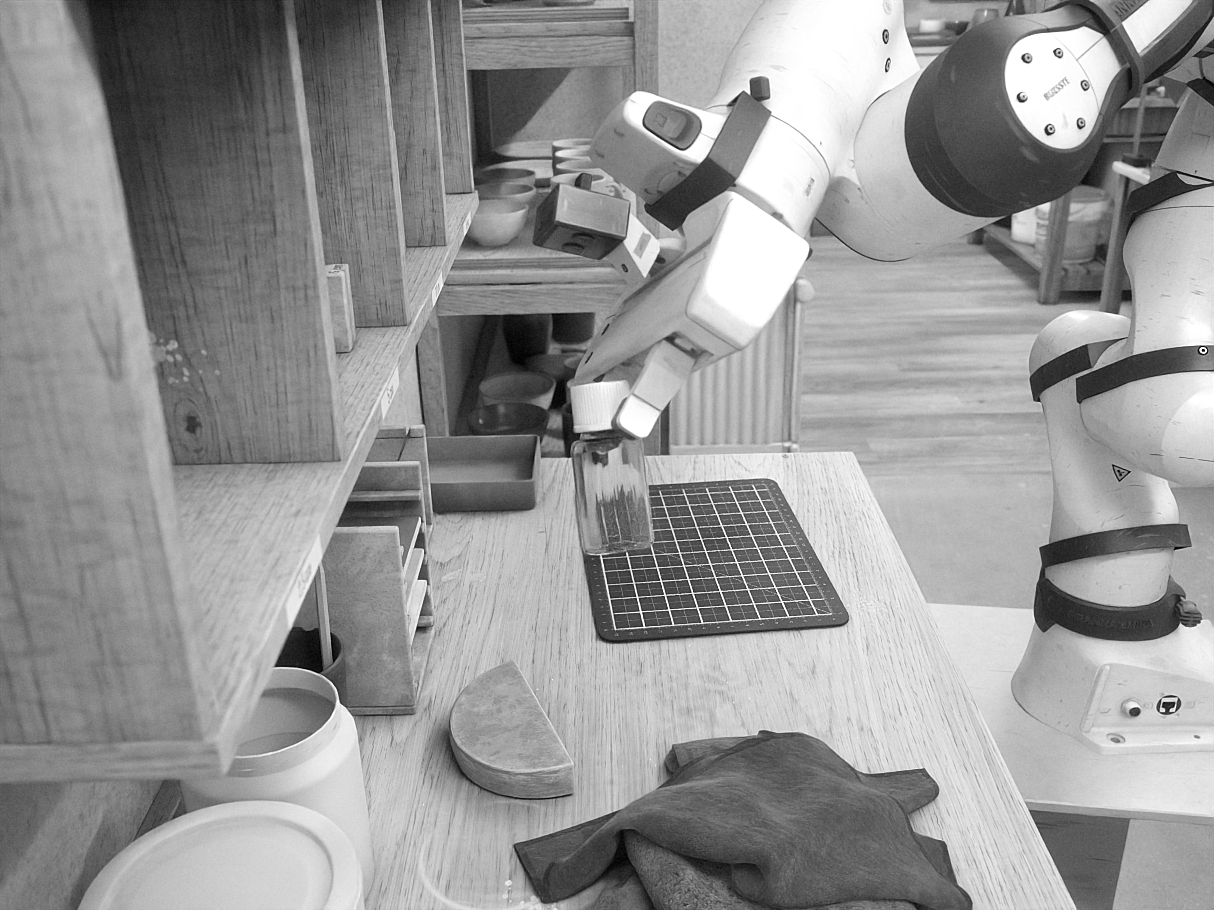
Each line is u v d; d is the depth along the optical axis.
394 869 0.764
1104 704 1.126
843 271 5.285
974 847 0.770
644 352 0.645
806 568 1.104
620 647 0.995
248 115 0.517
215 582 0.477
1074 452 1.102
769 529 1.177
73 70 0.299
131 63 0.509
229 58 0.508
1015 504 3.123
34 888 0.602
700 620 1.025
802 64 0.652
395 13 0.915
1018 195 0.612
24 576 0.358
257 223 0.537
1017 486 3.222
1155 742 1.119
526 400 2.128
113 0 0.498
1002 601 2.677
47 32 0.295
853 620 1.025
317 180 0.748
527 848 0.773
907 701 0.916
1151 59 0.654
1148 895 1.860
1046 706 1.161
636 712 0.912
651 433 1.880
